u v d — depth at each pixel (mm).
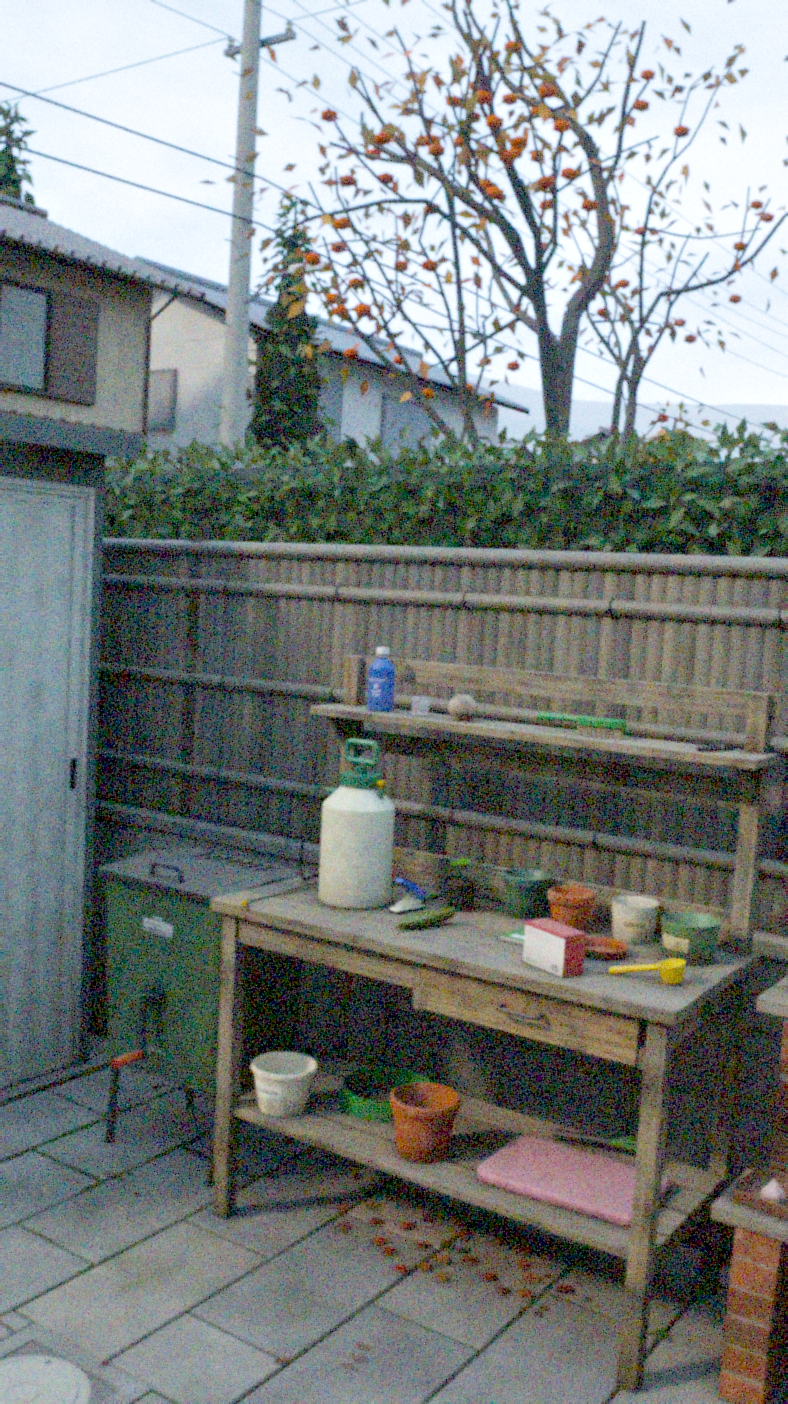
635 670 3233
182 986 3353
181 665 4160
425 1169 2886
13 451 3687
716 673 3110
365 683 3479
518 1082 3457
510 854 3477
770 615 3010
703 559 3103
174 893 3330
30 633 3824
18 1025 3925
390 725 3684
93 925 4428
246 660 3989
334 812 3086
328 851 3106
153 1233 3098
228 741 4057
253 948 3385
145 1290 2836
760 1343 2480
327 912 3052
